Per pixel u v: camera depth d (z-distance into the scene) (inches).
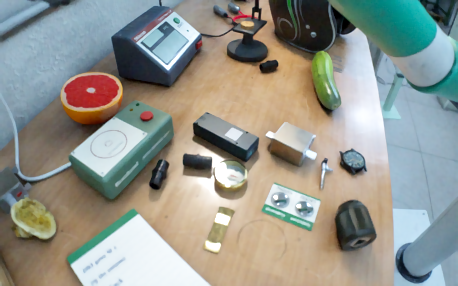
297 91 21.12
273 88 21.36
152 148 15.03
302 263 11.22
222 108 19.42
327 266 11.02
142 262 10.86
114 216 12.85
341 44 27.91
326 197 13.90
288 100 20.23
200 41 24.69
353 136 17.39
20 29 15.82
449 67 11.00
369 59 25.67
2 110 15.75
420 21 9.77
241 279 10.73
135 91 20.85
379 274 10.44
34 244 11.12
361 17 9.95
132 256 11.04
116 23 26.00
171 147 16.55
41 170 14.69
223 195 14.06
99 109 16.06
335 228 12.48
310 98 20.47
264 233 12.42
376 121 18.55
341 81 22.39
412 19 9.62
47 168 14.85
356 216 11.14
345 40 28.77
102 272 10.32
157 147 15.46
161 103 19.76
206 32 29.09
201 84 21.62
